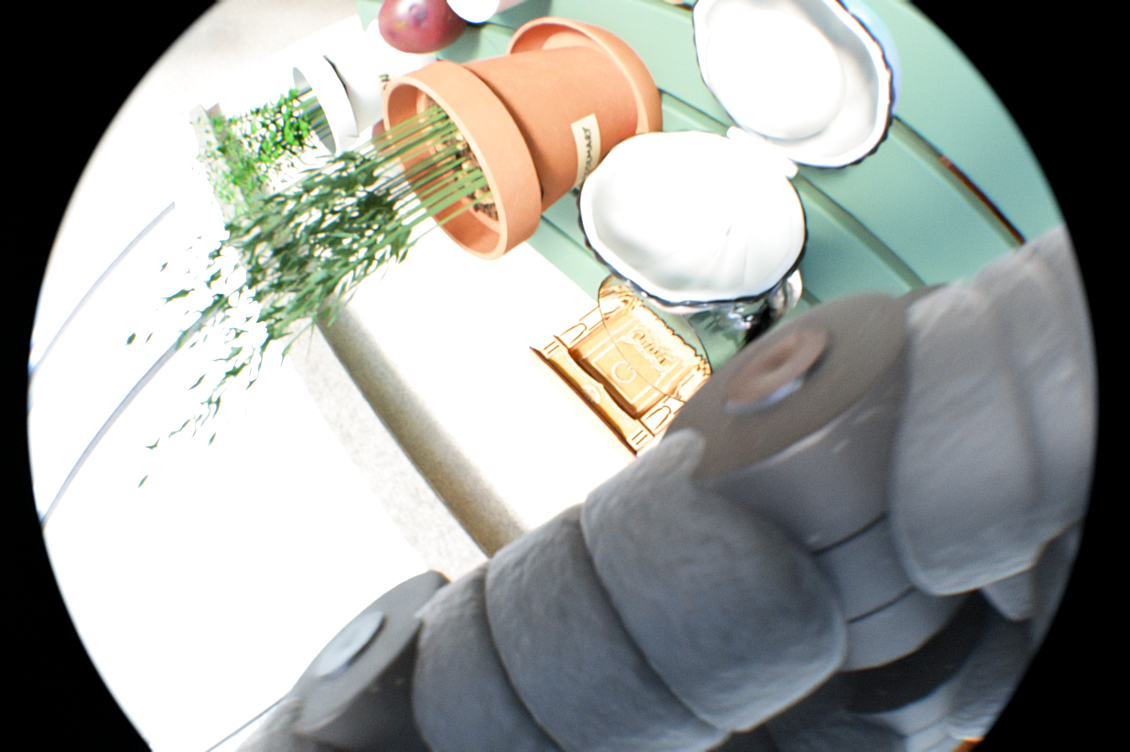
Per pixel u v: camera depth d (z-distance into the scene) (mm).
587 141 235
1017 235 268
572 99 218
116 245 743
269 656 424
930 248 164
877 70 94
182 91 736
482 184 234
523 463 434
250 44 792
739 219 183
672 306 153
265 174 385
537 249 499
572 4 218
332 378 427
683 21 180
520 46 258
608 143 251
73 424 553
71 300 687
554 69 214
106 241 729
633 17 199
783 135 129
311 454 522
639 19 197
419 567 475
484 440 443
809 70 101
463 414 453
